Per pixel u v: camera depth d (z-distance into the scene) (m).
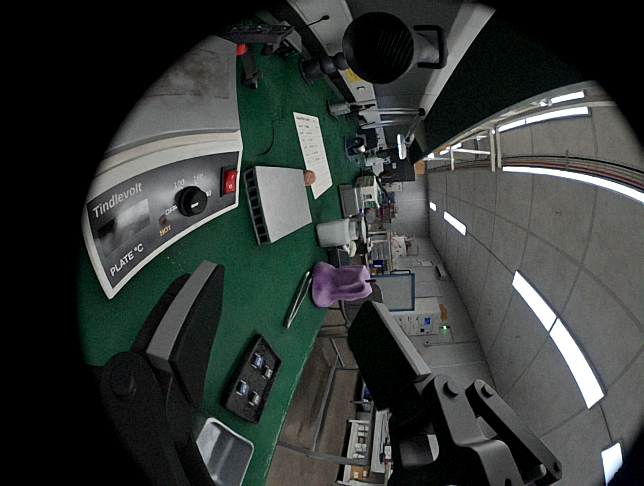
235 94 0.059
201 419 0.071
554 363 1.478
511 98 0.153
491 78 0.162
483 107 0.257
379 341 0.060
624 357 0.417
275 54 0.102
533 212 1.848
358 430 2.590
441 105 0.508
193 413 0.073
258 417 0.152
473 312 4.717
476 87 0.232
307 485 1.039
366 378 0.061
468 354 3.972
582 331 1.073
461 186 4.562
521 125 1.335
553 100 0.550
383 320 0.062
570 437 0.740
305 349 0.312
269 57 0.096
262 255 0.213
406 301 2.957
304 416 1.409
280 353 0.237
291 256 0.286
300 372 0.283
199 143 0.059
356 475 1.802
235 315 0.162
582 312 1.100
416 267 8.013
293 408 1.275
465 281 5.328
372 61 0.112
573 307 1.253
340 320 2.775
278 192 0.206
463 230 4.956
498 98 0.188
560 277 1.483
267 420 0.175
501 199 2.660
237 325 0.164
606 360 0.645
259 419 0.151
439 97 0.490
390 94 0.588
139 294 0.053
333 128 0.456
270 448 0.159
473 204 3.997
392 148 2.006
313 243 0.370
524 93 0.115
